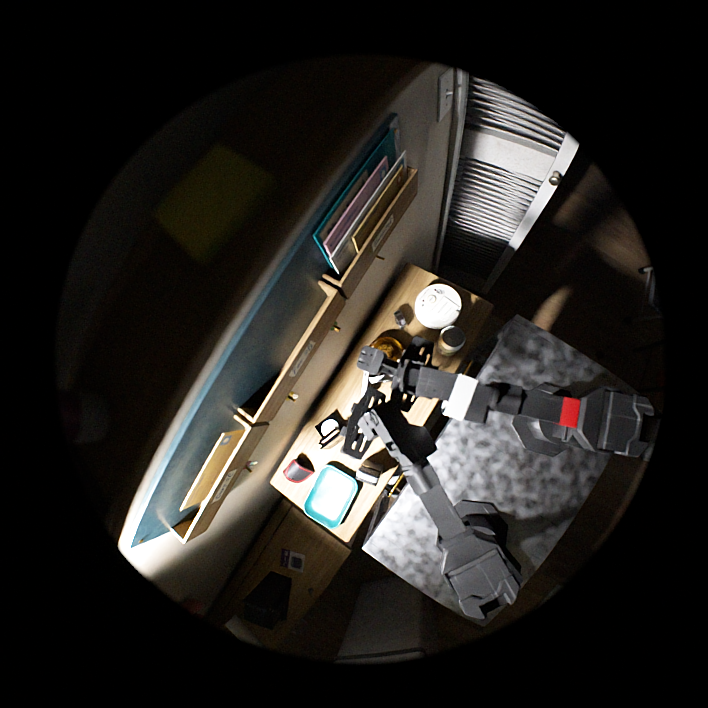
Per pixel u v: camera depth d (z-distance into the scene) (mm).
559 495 708
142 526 364
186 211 174
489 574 365
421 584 738
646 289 1299
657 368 1142
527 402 383
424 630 937
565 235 1538
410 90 387
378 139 383
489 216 975
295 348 520
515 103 576
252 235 170
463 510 746
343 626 1408
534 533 704
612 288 1435
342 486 775
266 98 196
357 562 1465
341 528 762
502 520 721
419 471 415
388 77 176
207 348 170
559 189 1589
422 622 979
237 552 1010
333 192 376
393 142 412
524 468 741
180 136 176
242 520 847
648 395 1136
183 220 173
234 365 387
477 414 388
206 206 170
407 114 425
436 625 1217
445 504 404
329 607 1444
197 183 177
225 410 425
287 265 372
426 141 545
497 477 752
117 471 163
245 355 397
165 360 168
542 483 724
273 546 1109
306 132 178
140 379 170
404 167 458
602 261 1469
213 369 365
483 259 1255
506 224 1027
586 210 1533
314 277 449
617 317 1405
